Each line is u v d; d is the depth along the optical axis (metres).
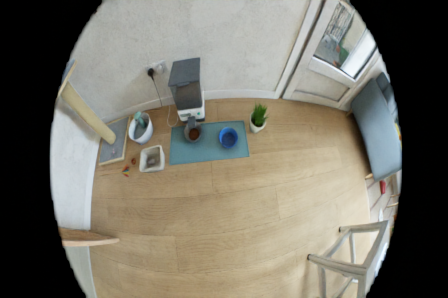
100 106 0.654
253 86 0.863
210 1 0.372
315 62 0.625
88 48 0.277
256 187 0.741
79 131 0.503
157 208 0.661
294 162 0.808
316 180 0.778
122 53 0.440
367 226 0.395
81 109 0.372
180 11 0.384
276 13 0.418
